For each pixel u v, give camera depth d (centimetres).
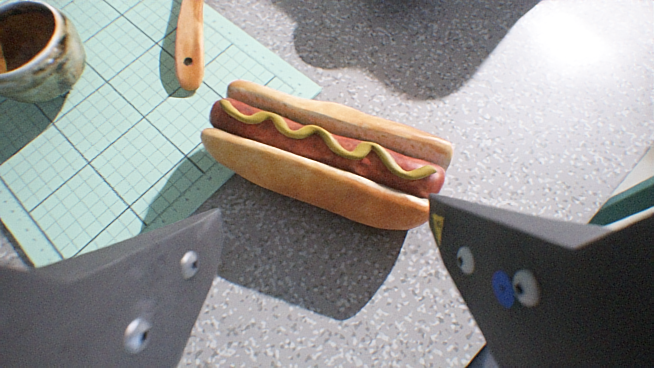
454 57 28.5
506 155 25.1
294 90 27.9
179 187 25.4
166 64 29.6
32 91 24.8
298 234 23.9
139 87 28.9
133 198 25.3
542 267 6.2
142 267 7.2
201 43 28.4
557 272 5.8
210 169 25.7
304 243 23.7
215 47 30.0
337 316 21.8
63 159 26.8
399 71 28.3
